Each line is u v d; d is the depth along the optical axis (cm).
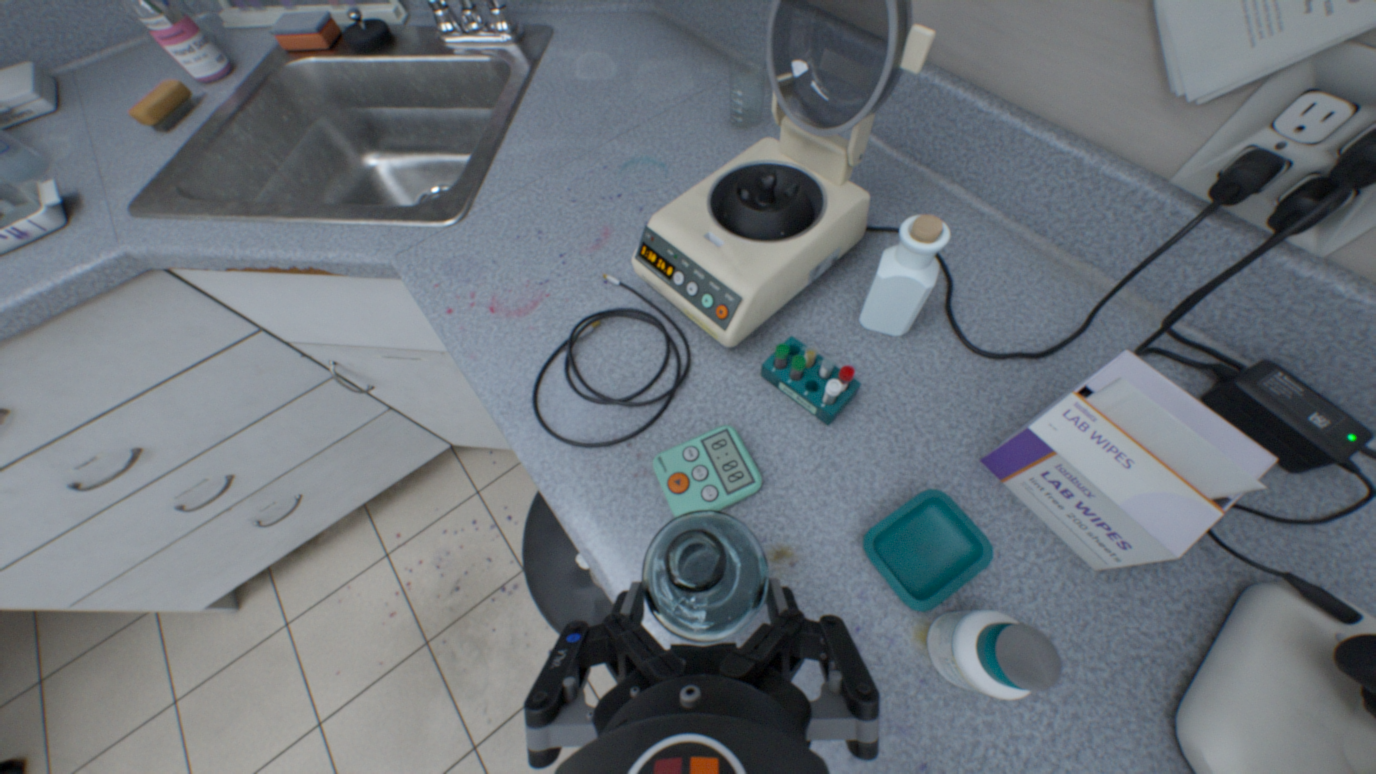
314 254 58.5
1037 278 50.0
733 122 65.0
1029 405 43.5
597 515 41.4
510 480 140.1
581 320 49.6
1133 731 32.3
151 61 82.5
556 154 64.2
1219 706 30.0
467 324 51.8
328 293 68.3
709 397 45.9
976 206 55.0
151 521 92.5
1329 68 31.4
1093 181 44.6
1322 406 37.7
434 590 127.2
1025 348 46.3
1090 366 45.0
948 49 49.6
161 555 99.2
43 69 81.4
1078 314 47.7
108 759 114.0
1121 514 31.7
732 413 45.0
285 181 81.0
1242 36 32.5
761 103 66.5
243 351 81.3
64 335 65.2
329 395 97.8
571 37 77.6
